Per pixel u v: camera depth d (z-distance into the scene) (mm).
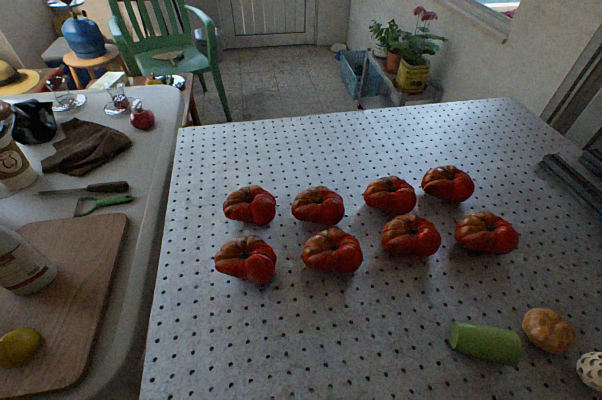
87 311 525
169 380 406
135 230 664
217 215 599
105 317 536
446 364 422
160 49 2073
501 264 529
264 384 404
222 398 393
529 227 585
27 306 531
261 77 2690
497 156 729
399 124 818
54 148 855
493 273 518
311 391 409
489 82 1341
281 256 537
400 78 1665
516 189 654
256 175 678
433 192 611
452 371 416
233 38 3021
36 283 539
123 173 787
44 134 882
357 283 503
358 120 829
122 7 2657
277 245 552
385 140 769
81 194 736
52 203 715
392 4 2119
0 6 1755
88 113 977
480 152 739
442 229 580
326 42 3157
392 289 496
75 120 927
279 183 661
